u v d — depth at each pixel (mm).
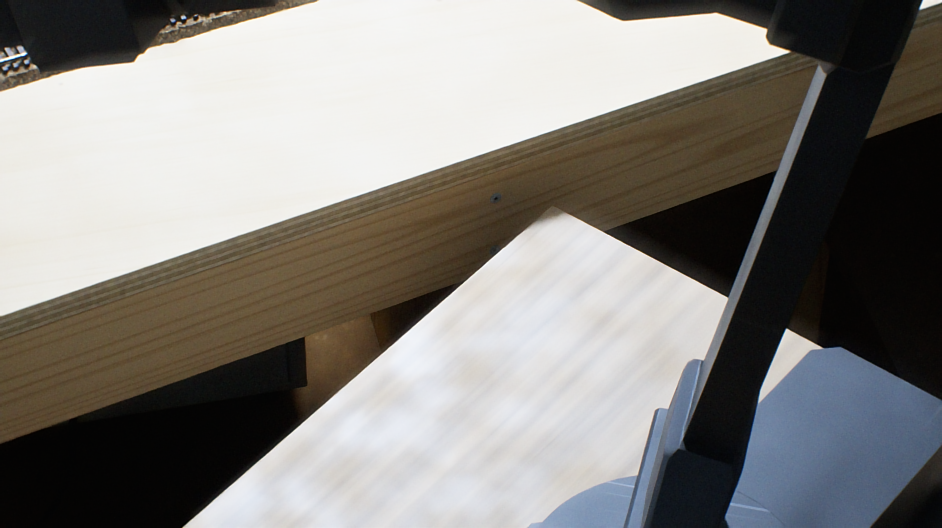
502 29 1407
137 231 1285
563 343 1272
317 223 1305
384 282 1357
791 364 1262
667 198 1424
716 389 940
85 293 1258
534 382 1252
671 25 1410
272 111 1354
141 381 1316
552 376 1255
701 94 1382
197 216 1294
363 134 1341
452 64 1384
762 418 1161
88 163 1323
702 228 2191
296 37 1401
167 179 1314
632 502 1010
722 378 936
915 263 2000
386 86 1370
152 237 1282
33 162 1324
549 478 1206
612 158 1380
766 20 789
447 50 1393
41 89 1368
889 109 1468
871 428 1156
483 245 1375
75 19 859
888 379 1179
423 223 1342
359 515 1188
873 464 1140
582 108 1357
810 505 1122
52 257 1271
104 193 1306
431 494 1198
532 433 1227
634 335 1276
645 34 1404
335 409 1238
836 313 2306
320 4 1423
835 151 850
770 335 915
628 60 1387
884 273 1992
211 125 1346
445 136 1340
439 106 1358
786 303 902
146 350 1304
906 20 800
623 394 1246
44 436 2606
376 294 1360
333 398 1243
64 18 860
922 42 1443
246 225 1289
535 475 1207
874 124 1470
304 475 1206
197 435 2609
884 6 799
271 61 1385
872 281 1985
